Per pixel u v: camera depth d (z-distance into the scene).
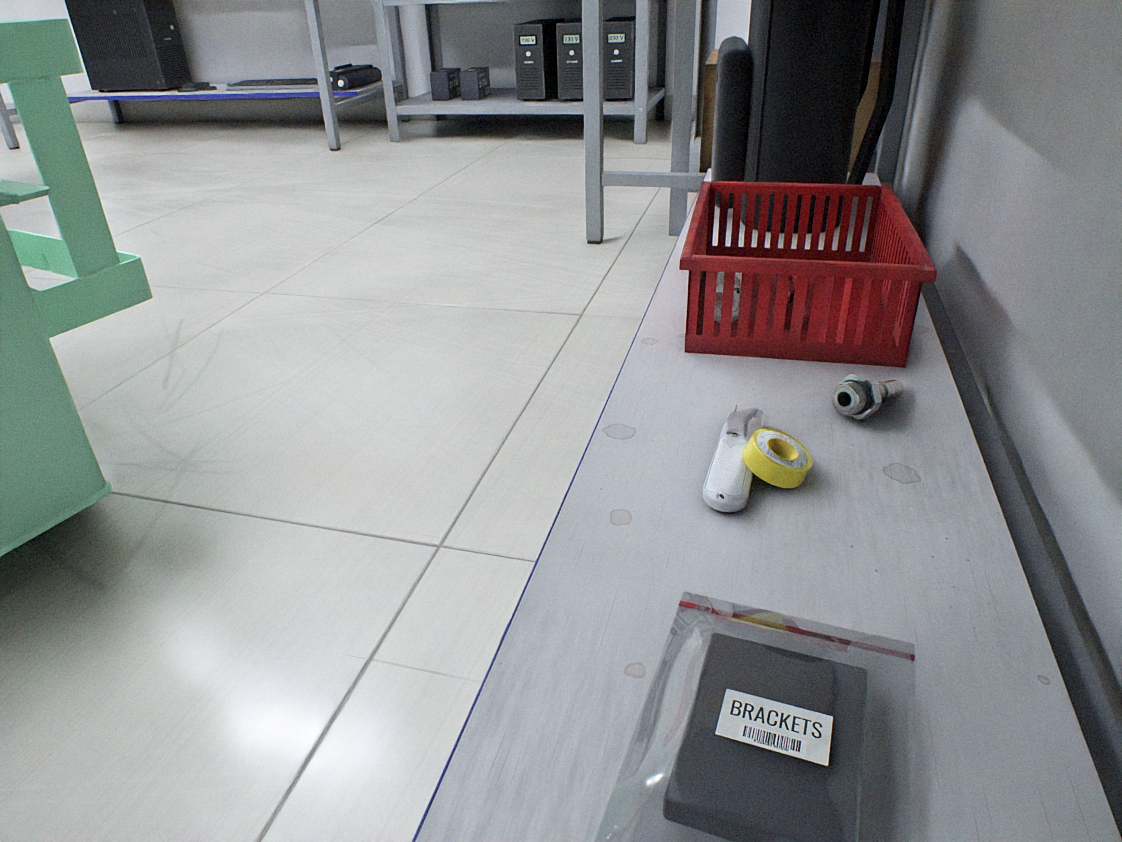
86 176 0.815
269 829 0.516
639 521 0.534
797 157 1.024
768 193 0.936
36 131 0.763
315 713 0.599
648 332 0.807
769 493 0.555
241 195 2.115
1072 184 0.575
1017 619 0.439
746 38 2.637
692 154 1.751
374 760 0.559
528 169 2.226
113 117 3.442
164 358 1.191
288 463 0.915
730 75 1.018
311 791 0.539
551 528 0.531
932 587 0.464
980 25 0.903
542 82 2.537
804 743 0.350
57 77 0.766
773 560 0.492
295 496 0.855
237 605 0.707
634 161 2.265
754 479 0.571
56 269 1.011
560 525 0.534
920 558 0.487
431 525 0.800
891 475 0.567
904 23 1.248
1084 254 0.540
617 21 2.387
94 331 1.302
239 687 0.624
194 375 1.134
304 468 0.904
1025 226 0.672
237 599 0.714
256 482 0.882
